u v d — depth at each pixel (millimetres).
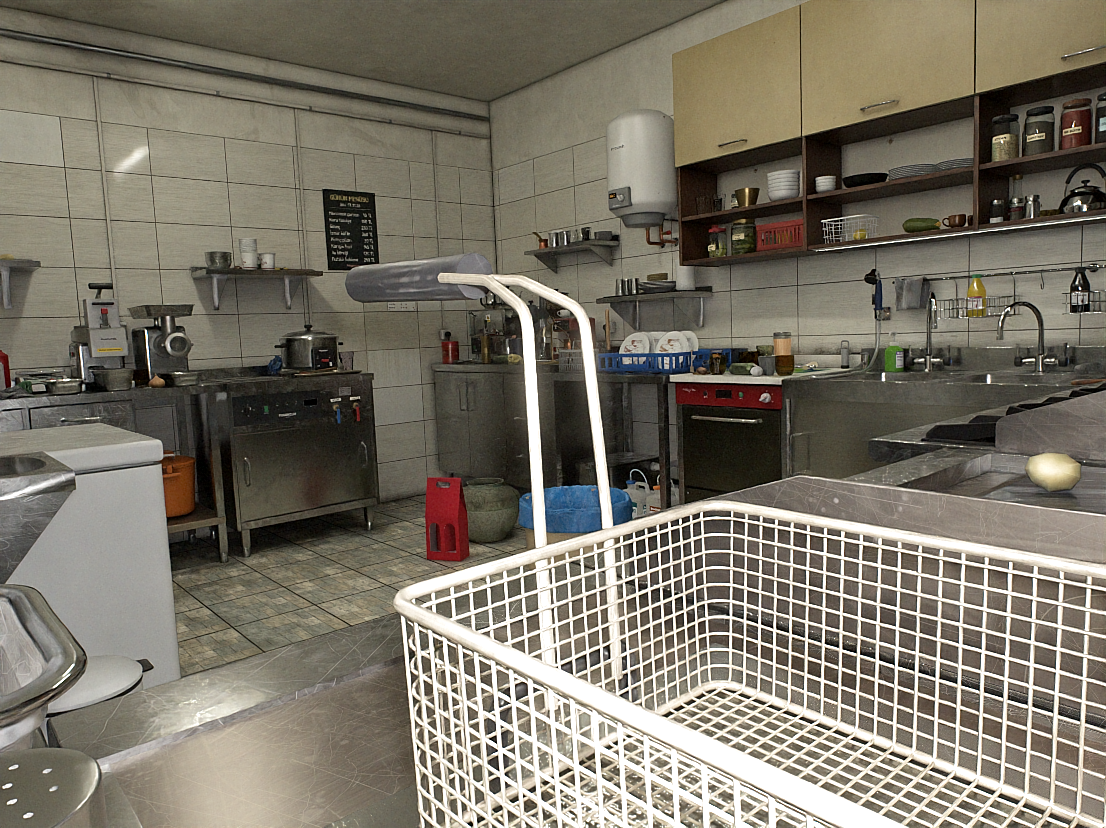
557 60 4750
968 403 2608
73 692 1620
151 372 3908
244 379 4074
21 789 191
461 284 405
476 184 5515
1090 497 869
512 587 631
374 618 3015
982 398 2567
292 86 4584
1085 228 2891
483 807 329
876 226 3487
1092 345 2909
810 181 3421
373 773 377
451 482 3741
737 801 179
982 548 330
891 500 466
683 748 187
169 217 4214
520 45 4476
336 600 3242
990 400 2549
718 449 3490
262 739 414
